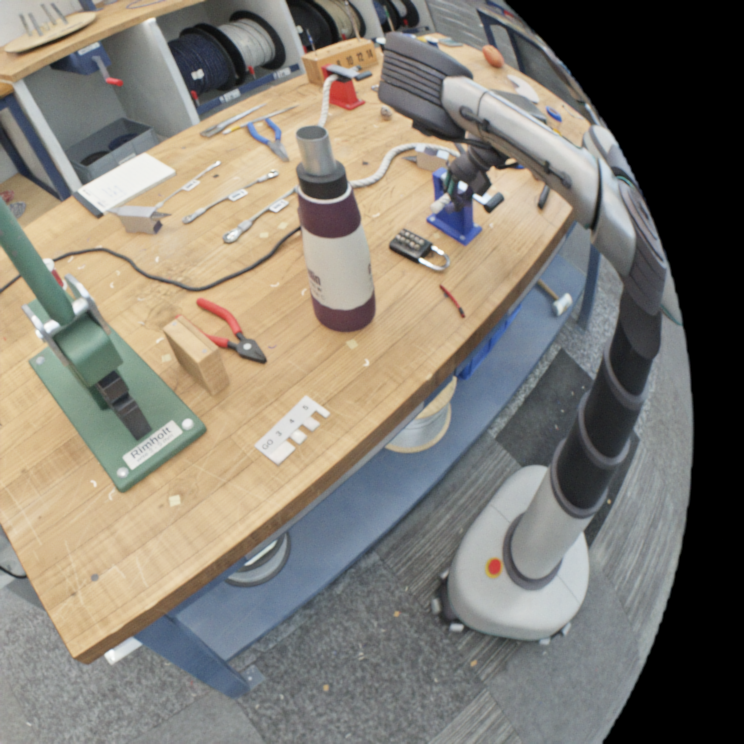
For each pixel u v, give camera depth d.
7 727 1.437
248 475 0.611
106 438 0.693
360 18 2.237
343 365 0.635
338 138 0.882
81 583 0.618
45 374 0.792
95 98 2.680
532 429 1.269
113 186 1.012
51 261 0.873
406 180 0.761
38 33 1.885
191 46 2.190
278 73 2.295
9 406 0.807
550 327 1.186
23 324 0.894
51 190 2.535
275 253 0.775
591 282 1.126
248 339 0.697
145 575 0.595
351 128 0.888
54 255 0.968
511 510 0.977
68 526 0.664
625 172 0.163
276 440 0.617
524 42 1.434
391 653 1.167
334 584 1.331
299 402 0.630
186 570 0.581
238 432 0.645
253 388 0.668
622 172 0.171
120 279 0.865
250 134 0.978
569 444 0.607
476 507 1.254
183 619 1.240
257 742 1.182
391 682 1.126
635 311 0.313
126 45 2.160
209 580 0.601
